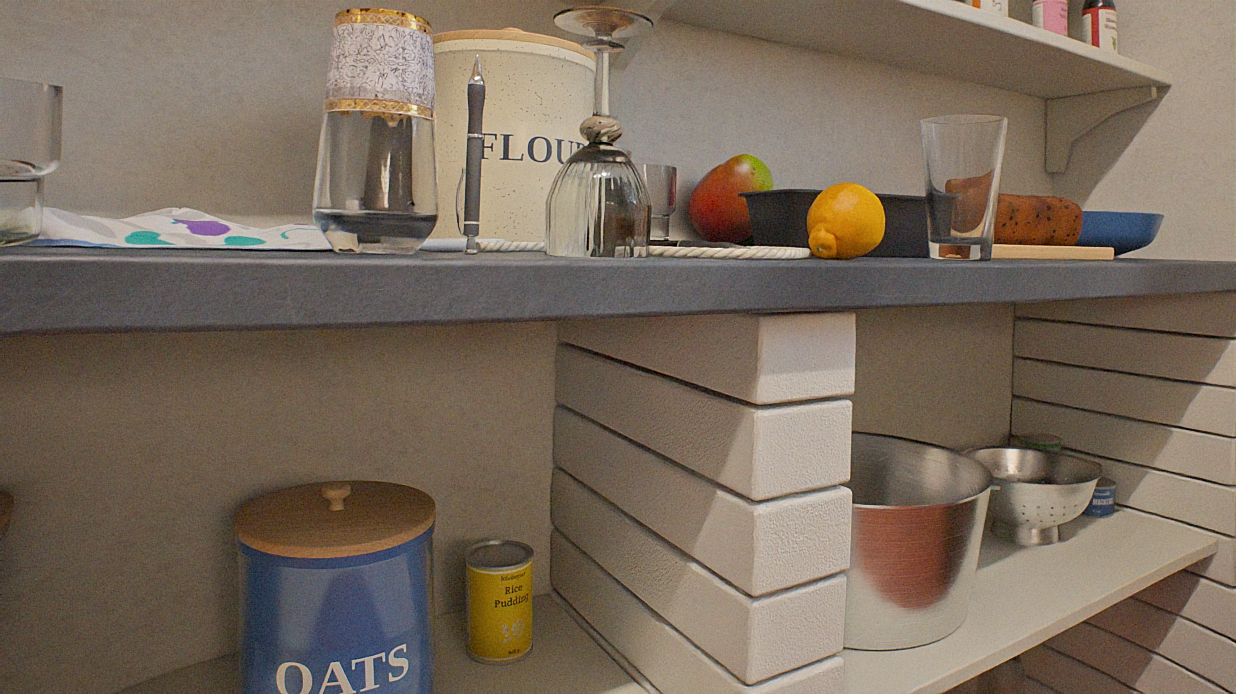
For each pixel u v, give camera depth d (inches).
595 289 19.63
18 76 26.49
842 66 48.61
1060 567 41.10
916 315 52.43
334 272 16.28
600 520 33.15
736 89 44.08
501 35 26.88
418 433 34.44
